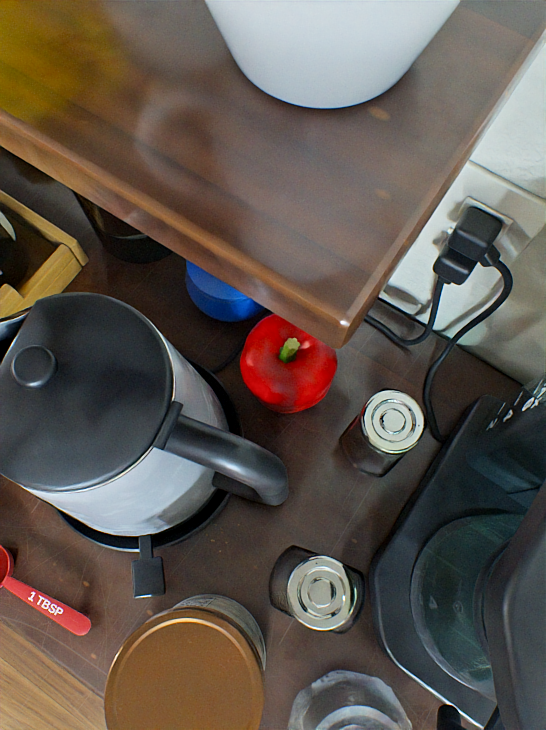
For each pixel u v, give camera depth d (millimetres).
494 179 361
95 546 511
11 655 1254
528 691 210
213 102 166
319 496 524
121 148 161
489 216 382
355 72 143
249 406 549
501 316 491
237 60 159
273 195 156
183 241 161
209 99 166
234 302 515
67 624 474
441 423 545
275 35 132
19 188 620
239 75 168
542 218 365
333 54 134
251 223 154
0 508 520
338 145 161
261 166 159
